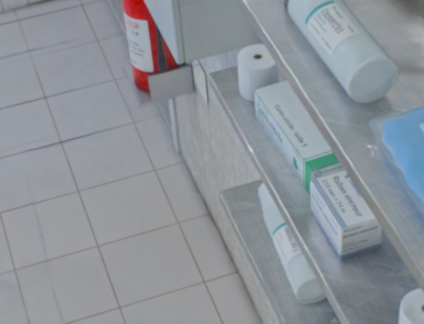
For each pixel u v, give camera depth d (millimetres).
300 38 1615
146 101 3468
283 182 1858
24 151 4155
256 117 1988
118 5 4628
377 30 1618
